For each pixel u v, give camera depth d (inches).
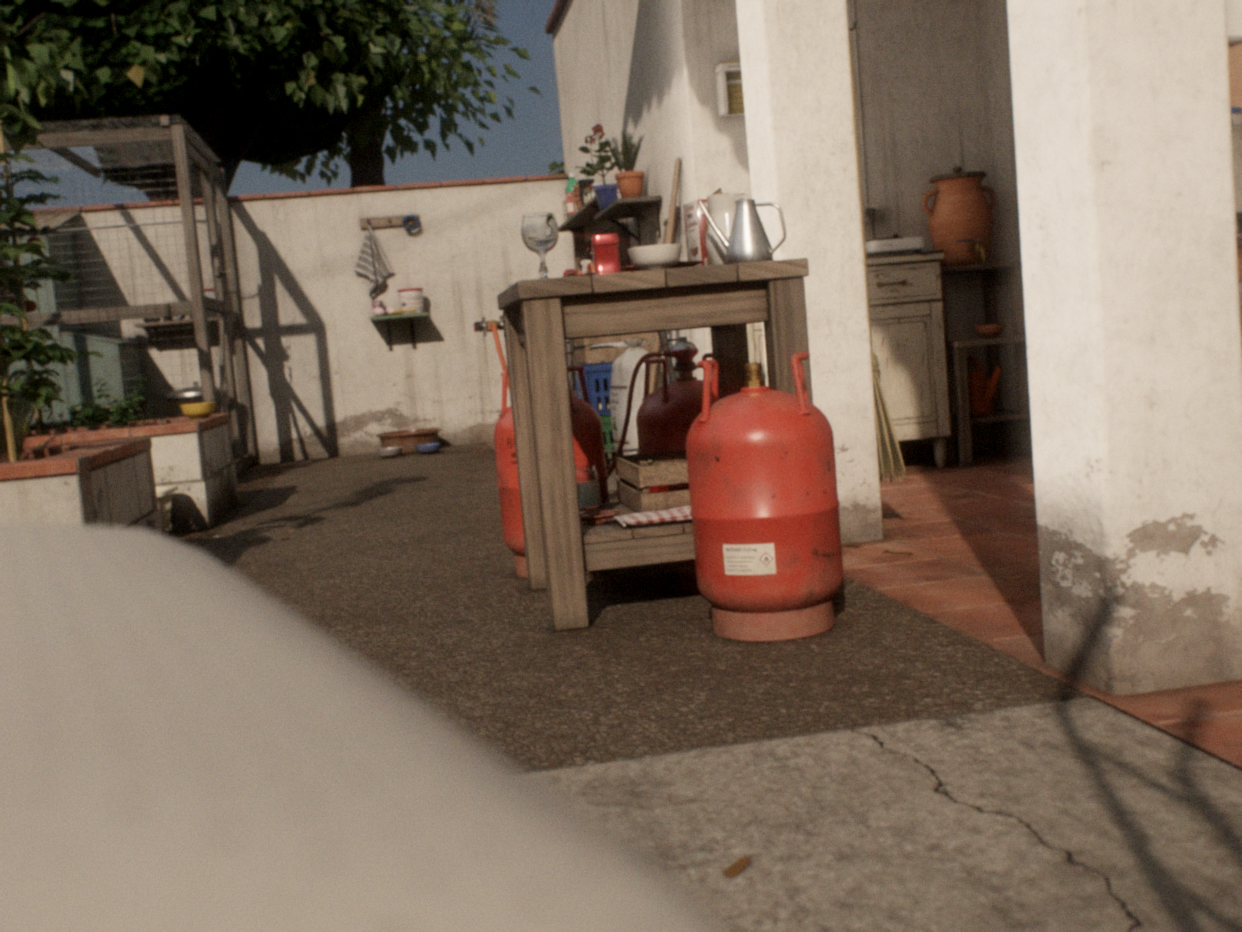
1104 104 77.92
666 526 115.16
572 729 84.10
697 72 214.94
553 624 113.32
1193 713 76.53
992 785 67.79
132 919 7.05
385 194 354.25
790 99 140.85
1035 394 87.46
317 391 355.63
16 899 7.13
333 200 352.34
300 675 13.45
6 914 6.97
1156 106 78.43
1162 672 81.48
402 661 107.28
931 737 76.34
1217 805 62.58
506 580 141.01
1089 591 82.99
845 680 90.00
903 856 59.84
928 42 220.61
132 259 345.62
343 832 8.57
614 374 247.58
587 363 255.95
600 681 95.44
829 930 53.19
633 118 261.67
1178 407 80.19
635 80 255.77
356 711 12.07
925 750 74.15
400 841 8.49
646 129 250.09
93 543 24.92
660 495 122.30
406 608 130.06
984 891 55.51
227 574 24.25
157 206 345.76
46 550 22.74
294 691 12.55
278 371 353.58
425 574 149.56
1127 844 59.01
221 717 11.19
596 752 78.93
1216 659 81.99
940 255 204.47
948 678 88.27
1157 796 64.35
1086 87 77.80
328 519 211.95
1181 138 78.85
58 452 165.75
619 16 265.39
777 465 100.70
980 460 214.84
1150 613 81.03
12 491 132.47
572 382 155.86
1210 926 50.74
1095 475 80.79
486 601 130.06
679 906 8.70
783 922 54.26
